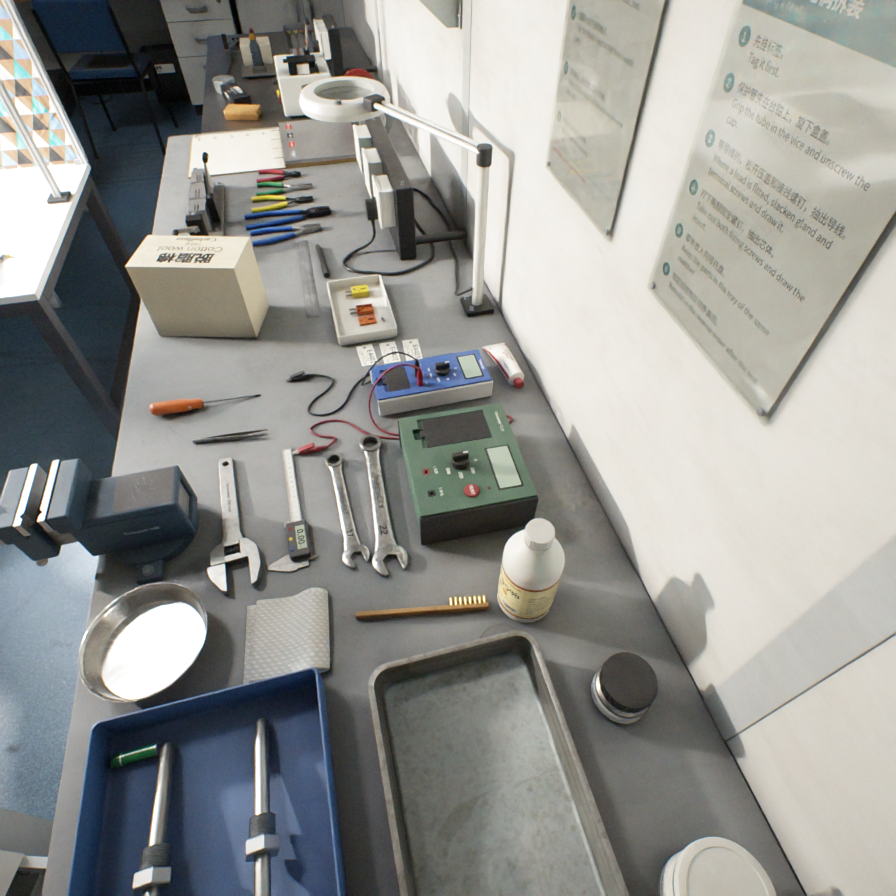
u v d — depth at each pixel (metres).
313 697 0.683
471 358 1.032
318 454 0.936
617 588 0.782
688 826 0.602
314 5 3.869
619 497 0.811
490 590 0.779
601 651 0.724
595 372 0.810
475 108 1.108
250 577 0.790
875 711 0.440
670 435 0.650
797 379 0.453
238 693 0.657
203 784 0.623
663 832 0.599
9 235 1.633
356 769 0.636
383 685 0.683
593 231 0.736
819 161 0.392
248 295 1.084
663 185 0.575
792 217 0.423
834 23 0.363
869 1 0.339
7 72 1.728
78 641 1.585
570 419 0.936
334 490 0.888
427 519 0.771
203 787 0.621
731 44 0.449
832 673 0.475
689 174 0.527
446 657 0.688
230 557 0.794
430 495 0.792
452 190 1.402
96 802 0.595
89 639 0.694
